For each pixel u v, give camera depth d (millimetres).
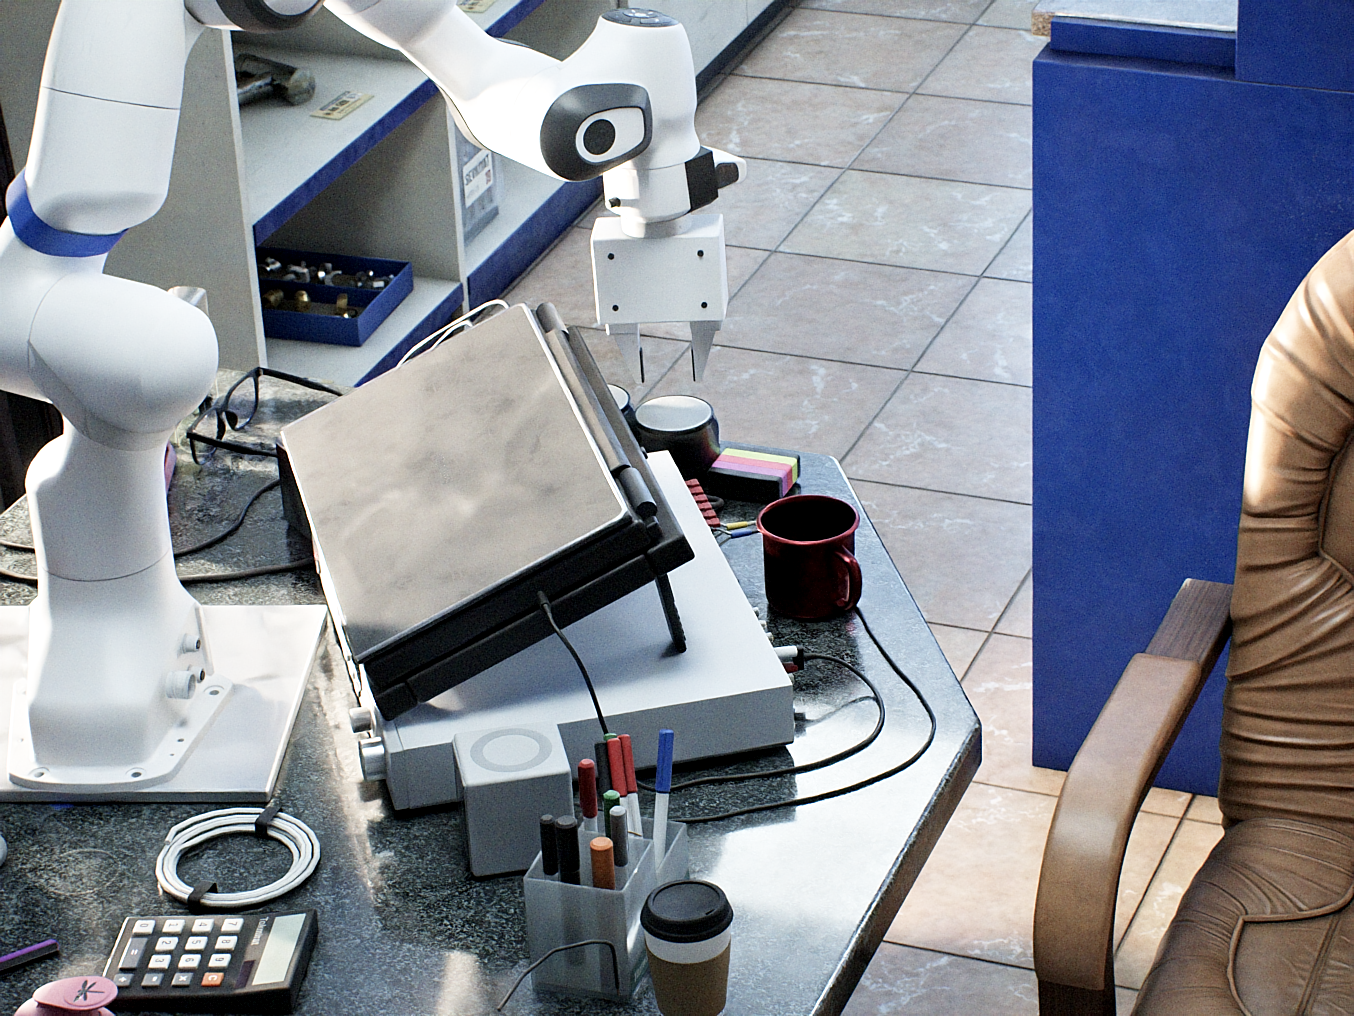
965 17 6409
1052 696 4180
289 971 2652
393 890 2780
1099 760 3047
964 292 5399
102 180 2804
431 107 5154
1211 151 3785
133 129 2805
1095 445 4003
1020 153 5856
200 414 3520
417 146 5194
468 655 2845
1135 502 4017
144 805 2903
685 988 2565
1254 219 3802
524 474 2940
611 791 2621
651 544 2849
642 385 5173
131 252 4715
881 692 3004
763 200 5736
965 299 5378
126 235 4705
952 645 4491
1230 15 3815
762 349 5259
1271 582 3242
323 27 5161
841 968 2669
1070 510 4054
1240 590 3262
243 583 3218
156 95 2811
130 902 2782
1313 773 3276
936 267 5482
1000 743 4286
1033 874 4041
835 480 3338
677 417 3319
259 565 3246
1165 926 3942
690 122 3191
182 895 2771
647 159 3178
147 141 2815
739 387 5153
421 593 2861
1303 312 3197
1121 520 4035
